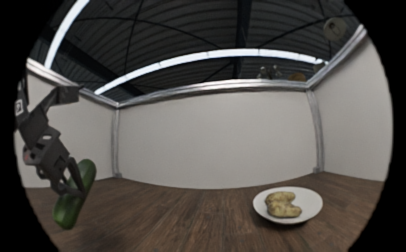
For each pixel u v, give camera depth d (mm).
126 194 394
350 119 210
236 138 562
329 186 225
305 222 138
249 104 578
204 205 364
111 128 677
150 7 1336
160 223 237
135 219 230
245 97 587
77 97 93
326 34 452
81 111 415
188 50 3147
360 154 135
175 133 622
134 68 3573
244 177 521
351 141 203
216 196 440
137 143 658
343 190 142
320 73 349
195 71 4360
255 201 276
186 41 2665
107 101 605
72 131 348
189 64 3822
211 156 568
